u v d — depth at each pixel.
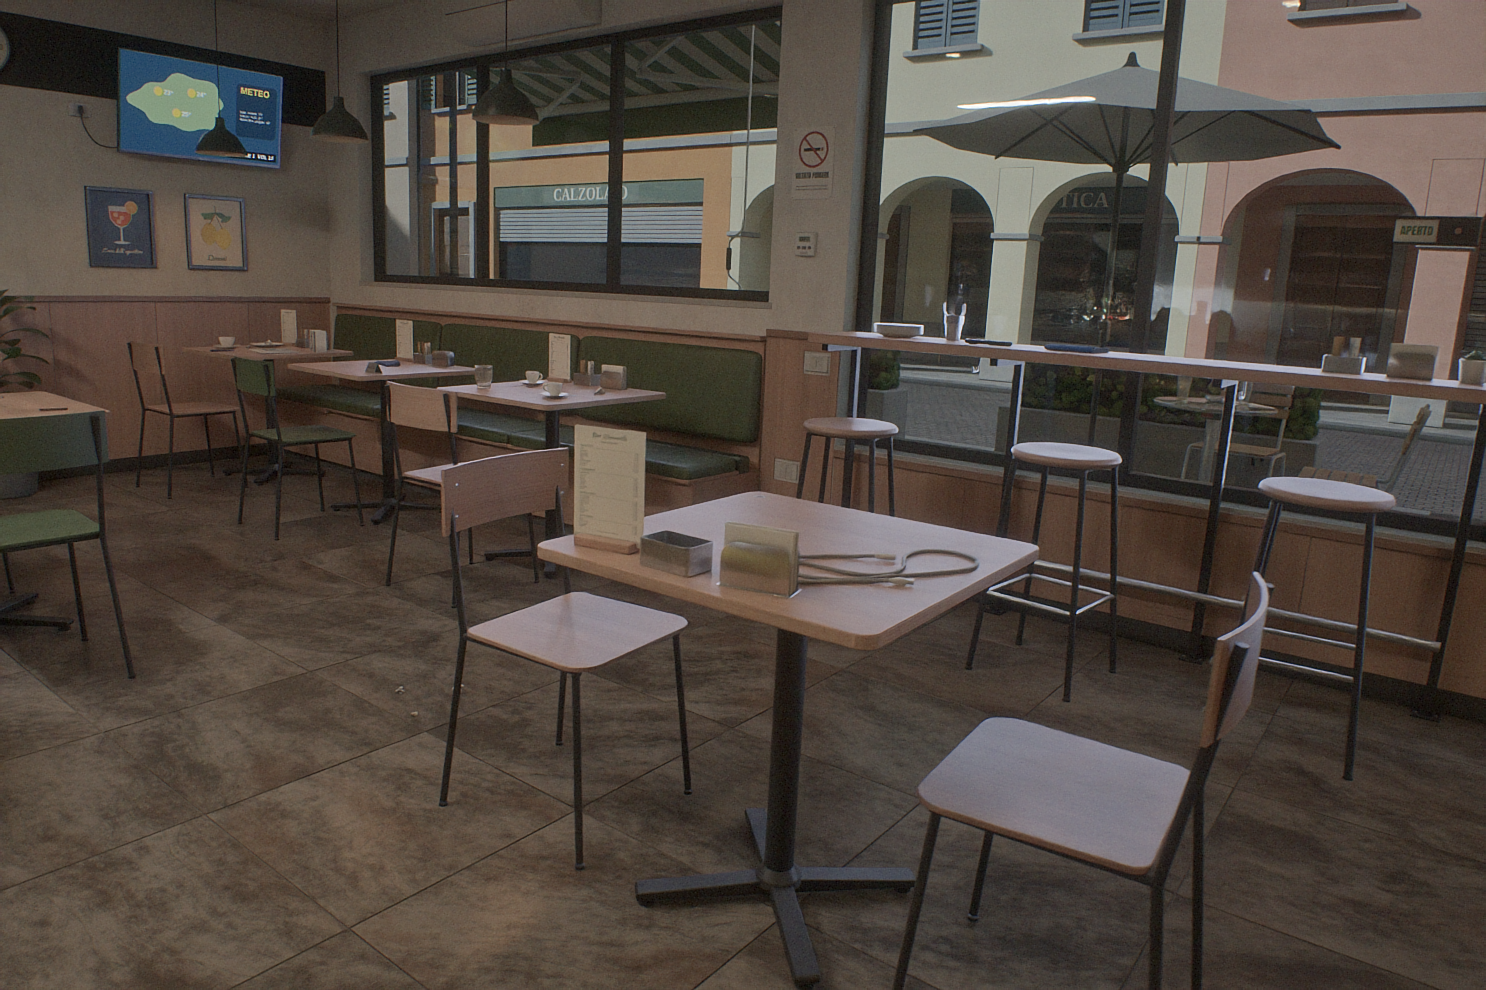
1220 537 3.390
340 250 6.498
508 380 5.501
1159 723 2.911
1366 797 2.497
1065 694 3.042
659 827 2.251
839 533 1.962
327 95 6.356
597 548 1.771
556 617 2.291
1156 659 3.435
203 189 5.863
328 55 6.291
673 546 1.633
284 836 2.136
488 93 3.717
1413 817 2.400
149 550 4.203
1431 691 2.993
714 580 1.618
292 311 5.939
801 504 2.208
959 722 2.870
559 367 4.523
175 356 5.890
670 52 5.550
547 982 1.730
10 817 2.137
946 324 3.786
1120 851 1.408
